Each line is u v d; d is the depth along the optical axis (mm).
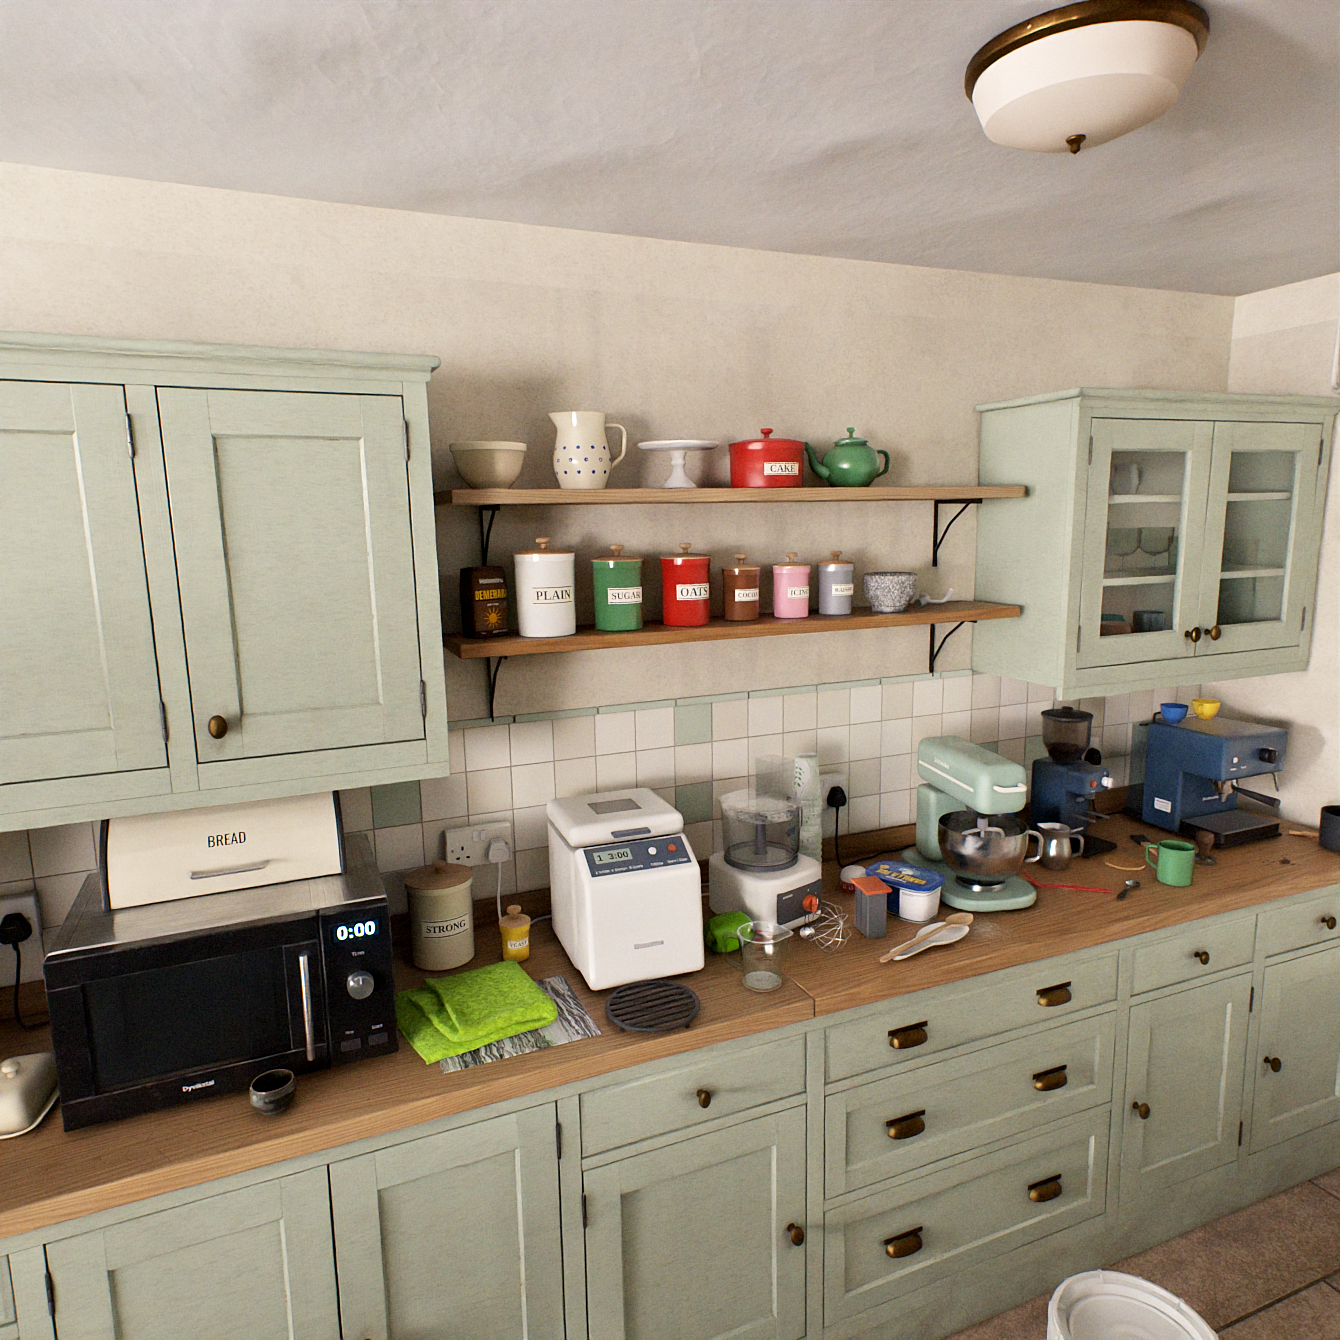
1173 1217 2384
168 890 1578
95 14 1150
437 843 2069
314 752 1628
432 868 1980
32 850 1763
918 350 2388
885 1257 2012
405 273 1879
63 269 1659
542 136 1513
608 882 1796
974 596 2572
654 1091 1707
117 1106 1445
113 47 1226
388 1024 1595
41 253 1643
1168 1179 2348
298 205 1786
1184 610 2439
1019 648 2434
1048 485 2300
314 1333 1518
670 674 2244
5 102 1383
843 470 2183
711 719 2300
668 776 2274
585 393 2060
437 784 2049
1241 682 2876
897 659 2507
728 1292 1855
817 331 2263
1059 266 2389
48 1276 1342
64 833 1780
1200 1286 2250
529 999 1722
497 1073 1566
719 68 1299
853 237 2090
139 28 1181
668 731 2255
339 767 1649
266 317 1793
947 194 1829
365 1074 1572
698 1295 1827
